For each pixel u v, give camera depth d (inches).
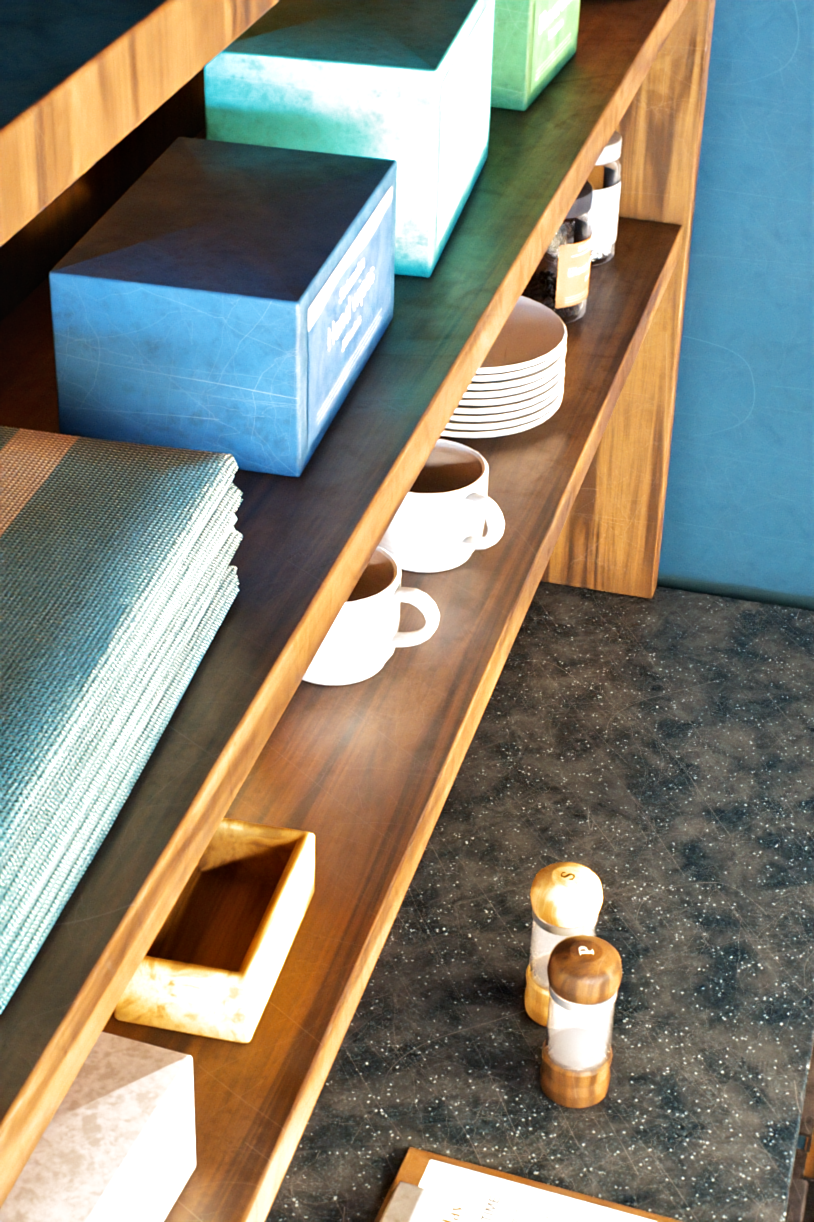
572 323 72.20
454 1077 64.91
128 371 40.05
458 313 46.91
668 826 75.61
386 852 48.09
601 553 87.87
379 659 53.46
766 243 81.90
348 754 51.18
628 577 88.11
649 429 84.48
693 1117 63.80
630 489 86.03
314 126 47.12
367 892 46.90
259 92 46.96
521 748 79.30
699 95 77.26
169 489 34.73
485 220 51.47
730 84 79.18
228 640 35.67
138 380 40.10
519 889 72.46
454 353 45.20
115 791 31.60
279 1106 41.43
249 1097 41.61
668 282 81.17
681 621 87.01
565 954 62.01
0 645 30.70
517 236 50.69
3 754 28.51
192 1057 42.48
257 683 34.62
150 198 42.54
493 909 71.55
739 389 85.22
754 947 70.31
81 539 33.21
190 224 41.47
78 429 40.95
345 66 46.29
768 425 85.68
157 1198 38.27
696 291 83.61
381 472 40.72
